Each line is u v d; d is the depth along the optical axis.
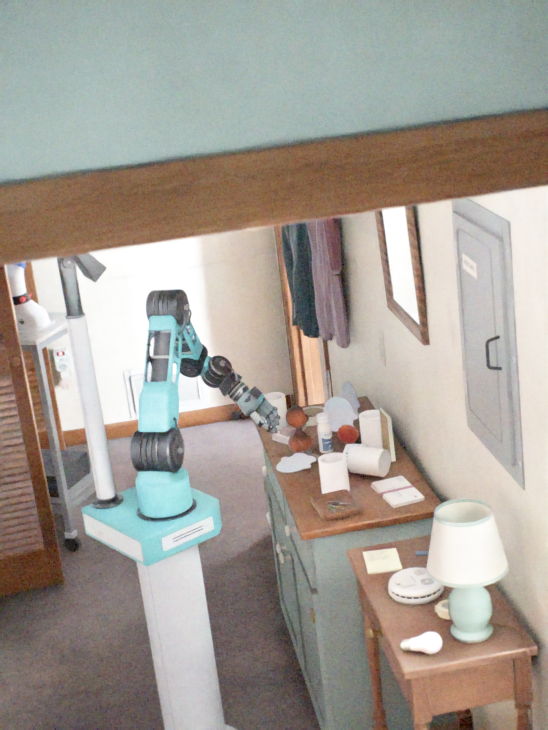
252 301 6.298
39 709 4.095
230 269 6.230
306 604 3.597
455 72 1.186
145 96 1.147
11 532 4.786
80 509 5.595
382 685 3.468
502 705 3.155
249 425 6.354
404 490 3.428
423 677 2.672
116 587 4.845
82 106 1.141
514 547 2.819
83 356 3.239
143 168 1.149
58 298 6.137
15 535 4.803
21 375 4.618
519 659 2.697
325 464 3.439
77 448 6.323
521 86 1.200
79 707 4.079
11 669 4.354
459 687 2.701
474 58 1.185
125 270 6.148
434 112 1.194
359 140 1.172
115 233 1.169
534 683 2.833
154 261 6.157
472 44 1.180
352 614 3.385
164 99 1.151
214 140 1.169
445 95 1.191
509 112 1.206
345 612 3.380
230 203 1.176
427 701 2.692
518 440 2.640
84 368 3.249
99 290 6.157
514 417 2.643
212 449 6.100
